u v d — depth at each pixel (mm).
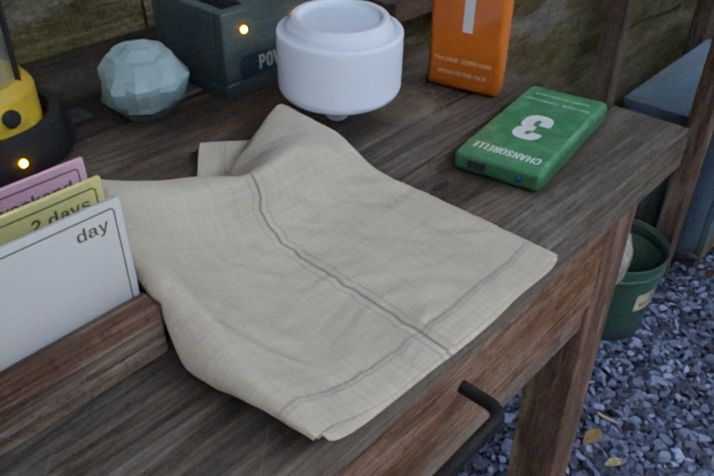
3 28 506
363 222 476
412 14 855
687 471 1318
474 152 529
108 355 355
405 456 474
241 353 347
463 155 532
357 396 354
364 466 433
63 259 334
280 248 454
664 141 578
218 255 430
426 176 534
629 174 537
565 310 607
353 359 377
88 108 621
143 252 384
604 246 624
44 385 333
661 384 1475
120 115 611
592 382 1481
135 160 550
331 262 444
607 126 598
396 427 445
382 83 548
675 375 1498
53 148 537
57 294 339
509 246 453
